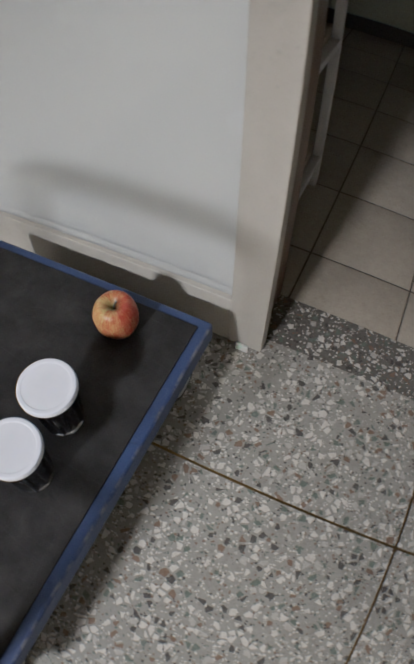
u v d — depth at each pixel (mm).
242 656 720
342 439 927
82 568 801
